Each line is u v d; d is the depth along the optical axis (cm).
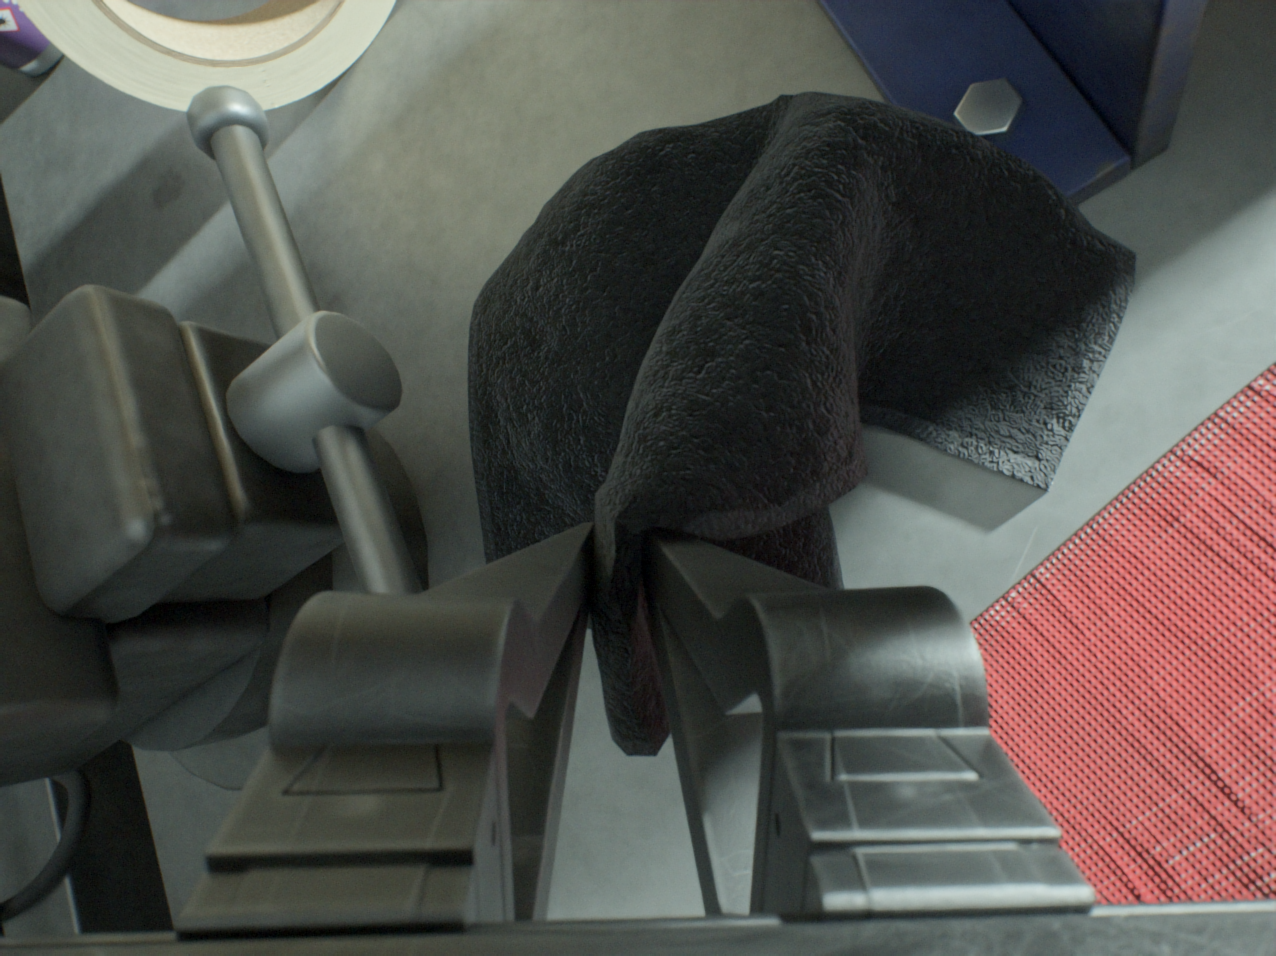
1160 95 14.4
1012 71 17.4
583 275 19.1
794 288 14.2
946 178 16.0
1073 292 16.1
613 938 5.4
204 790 27.3
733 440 13.4
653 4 22.6
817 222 14.6
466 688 7.1
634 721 14.6
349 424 17.2
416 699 7.1
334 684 7.1
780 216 14.8
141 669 18.5
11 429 16.4
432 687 7.1
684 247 18.8
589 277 19.1
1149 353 16.5
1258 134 16.0
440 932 5.6
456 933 5.6
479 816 6.3
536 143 23.9
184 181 31.2
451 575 23.7
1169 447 16.2
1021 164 16.0
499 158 24.5
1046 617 16.7
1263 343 15.7
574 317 19.2
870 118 15.5
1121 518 16.3
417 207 25.7
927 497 18.1
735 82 21.2
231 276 29.4
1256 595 15.2
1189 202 16.4
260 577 18.8
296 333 16.7
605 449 19.2
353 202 27.0
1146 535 16.1
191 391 16.8
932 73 18.2
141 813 33.3
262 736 23.7
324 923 5.5
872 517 18.6
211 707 21.7
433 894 5.7
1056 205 15.9
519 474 20.9
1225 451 15.6
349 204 27.1
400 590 15.9
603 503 13.4
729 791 10.6
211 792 27.1
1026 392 16.8
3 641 14.5
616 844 20.5
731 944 5.4
